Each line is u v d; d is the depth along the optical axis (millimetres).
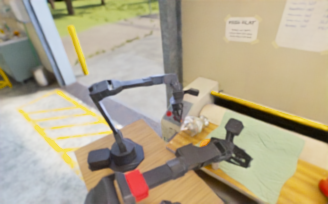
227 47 1206
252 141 939
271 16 969
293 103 1108
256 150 892
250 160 551
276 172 788
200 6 1189
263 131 945
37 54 3946
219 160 528
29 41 3632
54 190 1816
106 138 1134
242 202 987
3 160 2197
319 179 749
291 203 682
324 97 991
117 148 950
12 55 3623
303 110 1090
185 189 824
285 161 829
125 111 2812
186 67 1510
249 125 988
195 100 1120
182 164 479
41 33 3165
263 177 774
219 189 1057
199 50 1354
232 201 999
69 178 1916
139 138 1112
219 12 1131
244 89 1272
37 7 2947
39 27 3116
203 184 836
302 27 908
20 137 2515
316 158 808
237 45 1158
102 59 4785
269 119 1075
